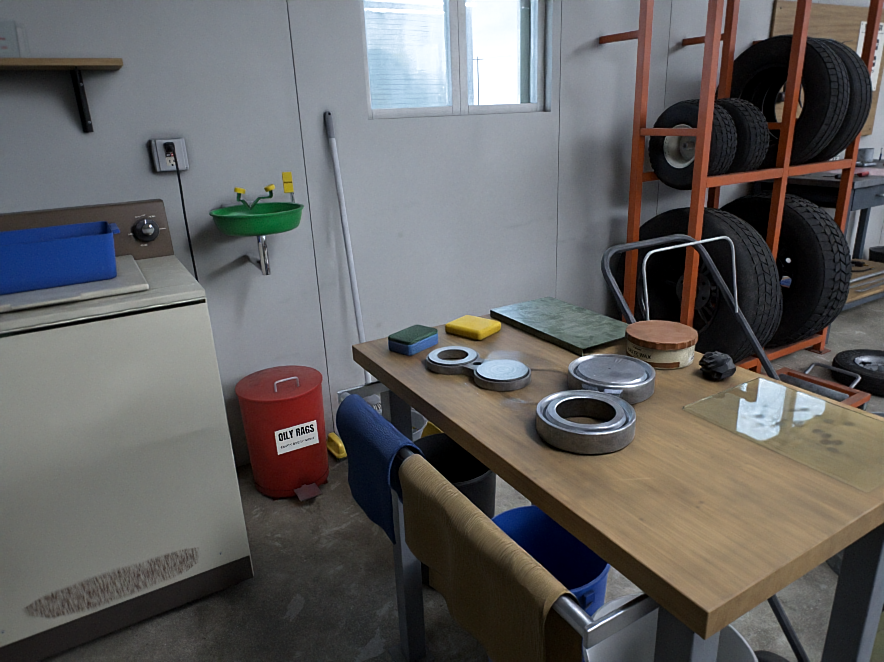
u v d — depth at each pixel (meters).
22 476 1.457
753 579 0.639
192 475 1.668
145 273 1.746
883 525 0.893
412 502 0.959
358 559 1.945
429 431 2.252
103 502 1.567
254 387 2.194
